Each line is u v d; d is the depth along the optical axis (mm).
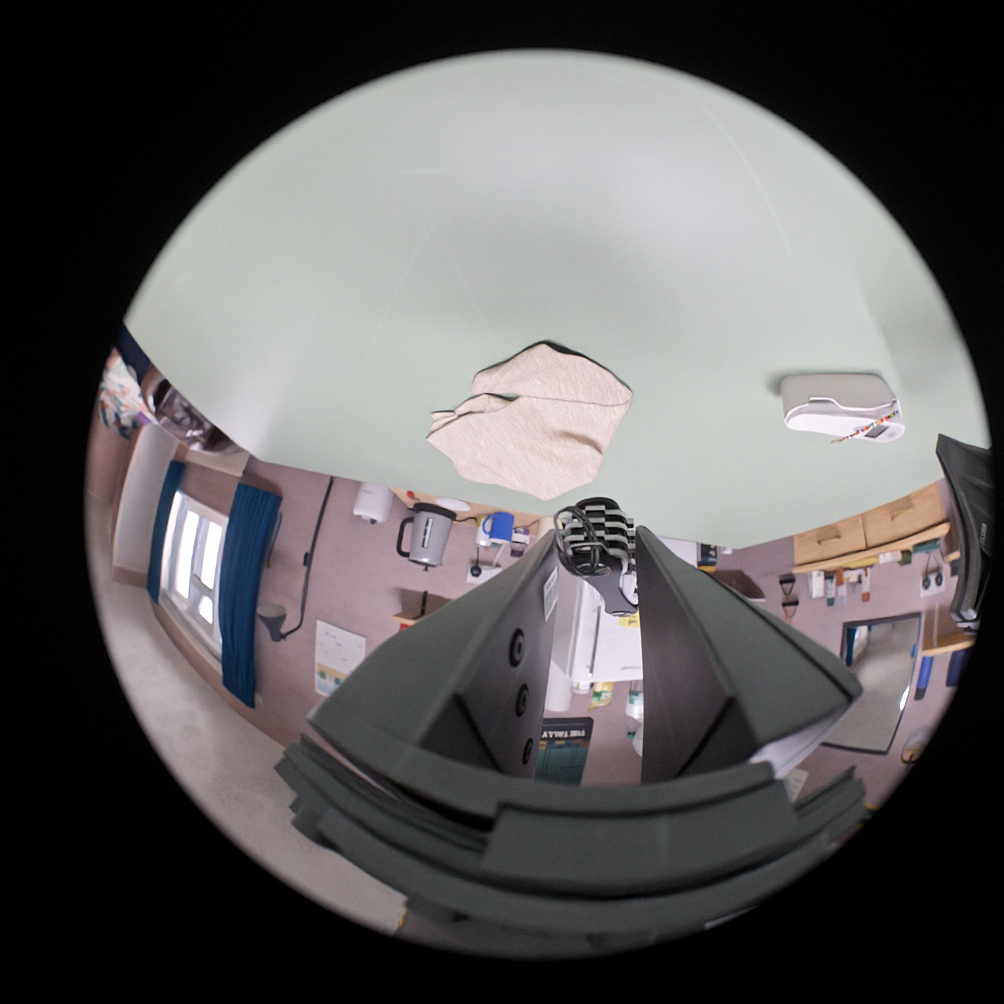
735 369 147
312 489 1093
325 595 966
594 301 129
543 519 865
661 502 423
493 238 92
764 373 138
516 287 125
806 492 281
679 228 69
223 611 641
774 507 358
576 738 972
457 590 1114
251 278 60
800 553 715
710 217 55
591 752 953
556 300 132
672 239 76
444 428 266
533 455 278
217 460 874
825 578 679
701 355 147
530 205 72
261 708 606
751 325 107
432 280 118
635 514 501
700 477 317
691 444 253
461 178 54
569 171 51
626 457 305
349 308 127
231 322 86
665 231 73
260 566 869
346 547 1059
